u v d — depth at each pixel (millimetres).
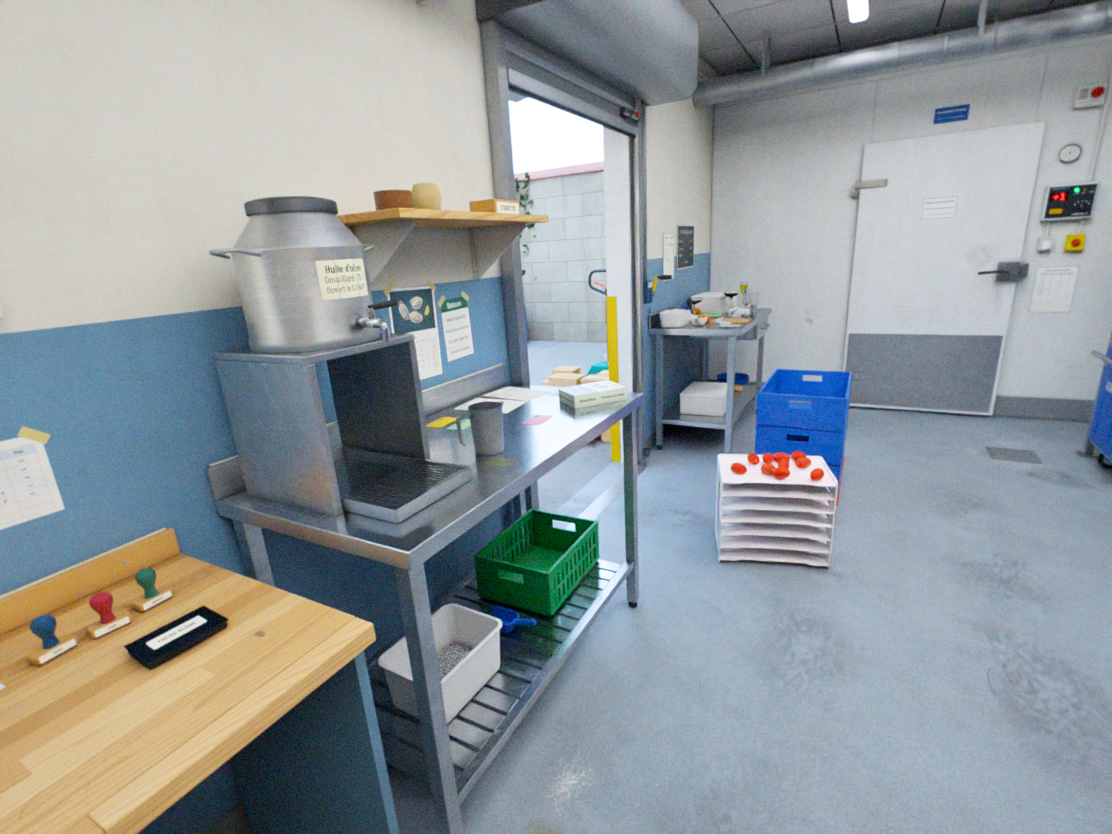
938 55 3345
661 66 2616
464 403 1991
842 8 3416
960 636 1967
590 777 1524
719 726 1660
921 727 1616
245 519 1233
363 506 1139
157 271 1134
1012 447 3607
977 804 1391
